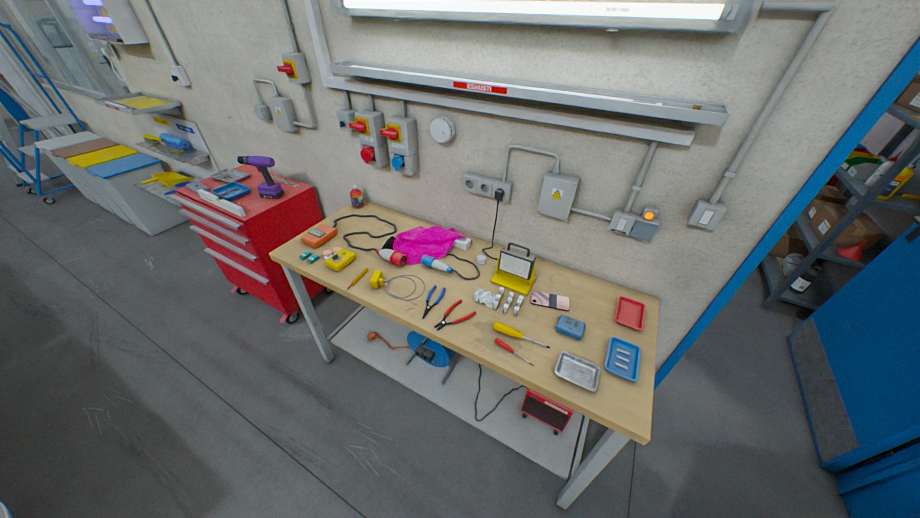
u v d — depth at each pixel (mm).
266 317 2281
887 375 1430
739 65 797
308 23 1360
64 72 3251
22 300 2380
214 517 1404
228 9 1543
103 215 3306
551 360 1031
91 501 1443
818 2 671
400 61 1246
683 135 899
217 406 1783
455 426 1715
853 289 1792
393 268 1373
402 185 1619
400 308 1197
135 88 2484
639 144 999
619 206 1137
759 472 1563
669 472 1559
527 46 1003
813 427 1701
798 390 1897
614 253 1247
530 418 1579
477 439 1665
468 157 1335
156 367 1965
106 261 2738
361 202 1748
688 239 1083
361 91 1371
